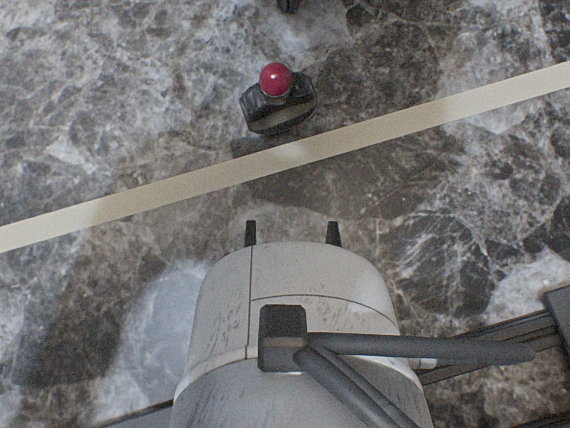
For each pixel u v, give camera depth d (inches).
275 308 4.20
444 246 11.76
